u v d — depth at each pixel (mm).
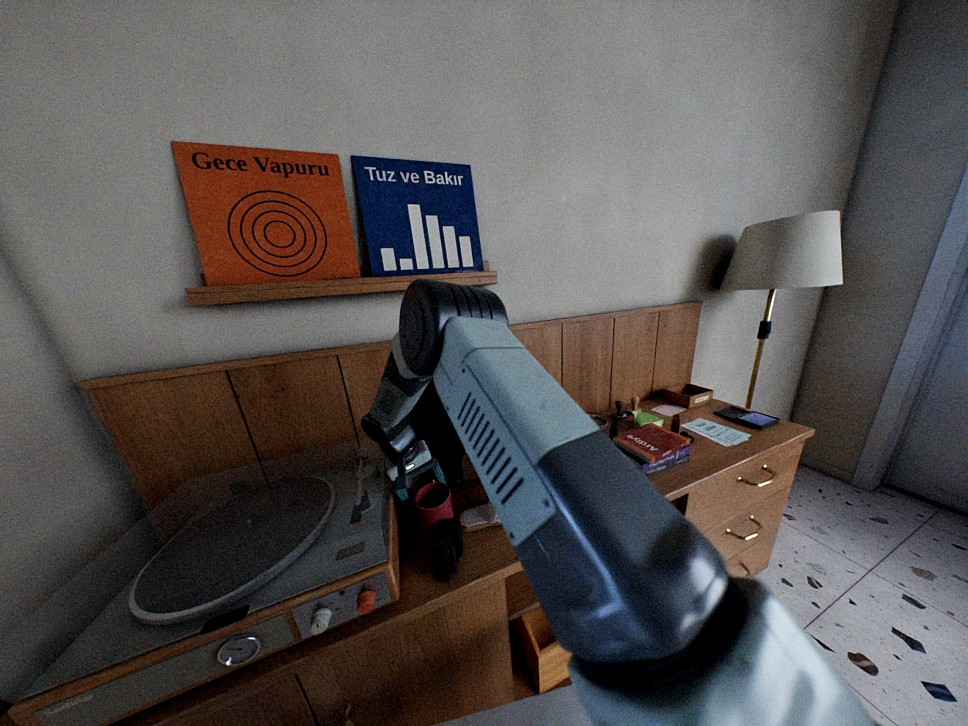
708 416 981
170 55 503
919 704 766
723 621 101
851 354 1475
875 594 1027
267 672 385
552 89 757
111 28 473
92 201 511
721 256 1164
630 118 861
